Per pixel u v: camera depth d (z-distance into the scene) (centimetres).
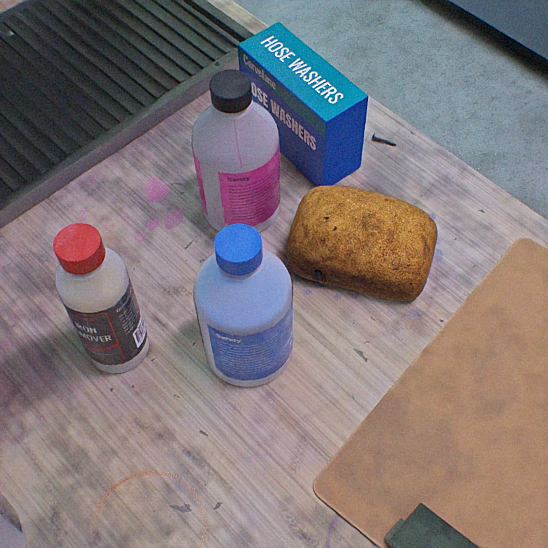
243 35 87.7
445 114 205.8
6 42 87.9
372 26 224.2
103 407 66.9
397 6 228.6
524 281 72.5
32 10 90.5
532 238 75.5
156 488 63.1
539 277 72.7
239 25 88.6
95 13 90.0
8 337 70.6
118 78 84.4
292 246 70.4
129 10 90.3
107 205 78.4
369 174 80.0
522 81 211.8
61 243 56.1
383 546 60.1
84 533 61.3
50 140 80.3
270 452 64.6
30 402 67.3
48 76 84.7
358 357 69.1
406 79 212.8
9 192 78.9
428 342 69.7
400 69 214.9
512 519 61.1
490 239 75.5
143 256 75.1
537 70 213.9
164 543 60.8
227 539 60.9
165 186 79.5
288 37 76.3
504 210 77.3
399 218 68.5
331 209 68.9
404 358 68.9
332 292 72.6
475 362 68.2
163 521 61.7
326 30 223.6
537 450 64.0
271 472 63.7
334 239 68.2
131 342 65.2
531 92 209.6
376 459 63.8
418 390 66.9
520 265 73.5
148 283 73.4
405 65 215.7
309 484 63.1
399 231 68.2
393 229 68.0
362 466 63.5
